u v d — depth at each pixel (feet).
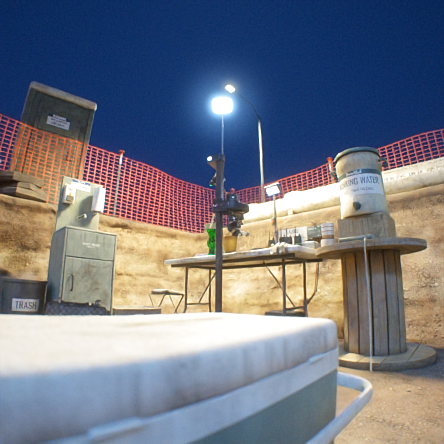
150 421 0.661
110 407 0.602
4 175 9.111
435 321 6.090
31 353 0.625
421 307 6.574
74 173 13.871
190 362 0.799
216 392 0.839
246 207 6.357
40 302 6.510
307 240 7.400
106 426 0.580
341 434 2.305
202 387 0.806
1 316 1.222
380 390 3.321
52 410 0.513
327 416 1.360
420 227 7.584
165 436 0.681
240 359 0.947
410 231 7.749
